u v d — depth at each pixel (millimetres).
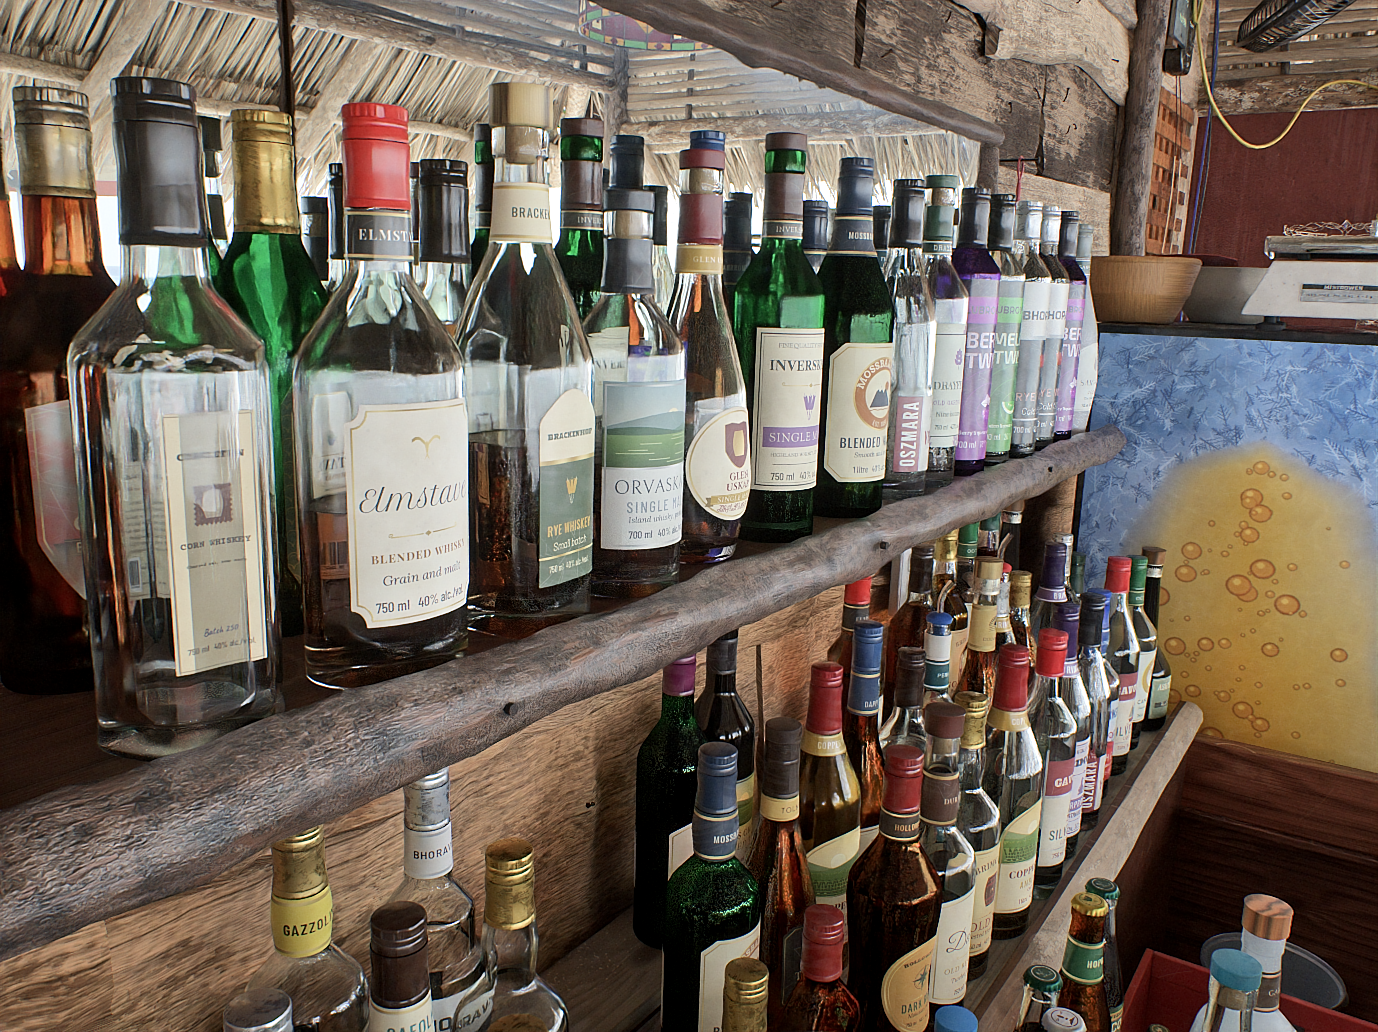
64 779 454
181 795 430
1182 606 1875
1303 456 1744
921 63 1560
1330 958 1767
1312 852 1757
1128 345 1852
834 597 1488
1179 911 1889
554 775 1056
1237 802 1791
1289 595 1787
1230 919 1844
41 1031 651
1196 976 1508
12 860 379
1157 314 1873
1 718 512
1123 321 1891
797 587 837
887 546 962
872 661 1175
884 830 937
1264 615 1811
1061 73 2089
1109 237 2476
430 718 533
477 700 557
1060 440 1497
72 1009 661
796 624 1398
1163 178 2846
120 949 706
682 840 1047
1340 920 1750
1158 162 2707
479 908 982
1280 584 1791
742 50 1065
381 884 882
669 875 1054
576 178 825
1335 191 2900
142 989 721
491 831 985
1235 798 1792
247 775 452
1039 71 1983
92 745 487
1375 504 1704
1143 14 2358
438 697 540
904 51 1506
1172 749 1661
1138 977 1482
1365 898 1725
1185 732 1730
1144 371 1845
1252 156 2992
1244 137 2996
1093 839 1367
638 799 1172
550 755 1052
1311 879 1764
